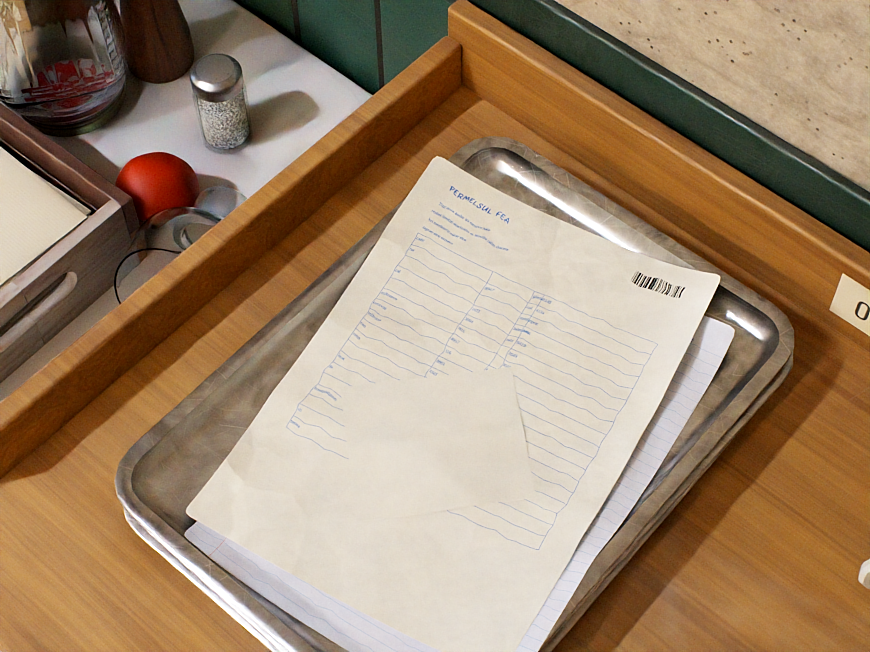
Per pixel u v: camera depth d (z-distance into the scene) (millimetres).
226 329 977
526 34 1028
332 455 892
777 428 933
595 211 983
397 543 861
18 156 1150
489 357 930
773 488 910
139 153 1191
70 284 1082
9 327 1082
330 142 1006
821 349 965
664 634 859
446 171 995
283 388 917
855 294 932
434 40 1126
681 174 977
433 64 1045
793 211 939
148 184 1095
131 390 952
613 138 1004
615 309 946
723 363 928
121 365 948
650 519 853
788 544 889
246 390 919
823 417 937
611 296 951
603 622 863
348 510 873
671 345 925
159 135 1201
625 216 974
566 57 1013
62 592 876
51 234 1084
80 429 936
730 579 877
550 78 1009
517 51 1018
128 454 879
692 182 975
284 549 858
